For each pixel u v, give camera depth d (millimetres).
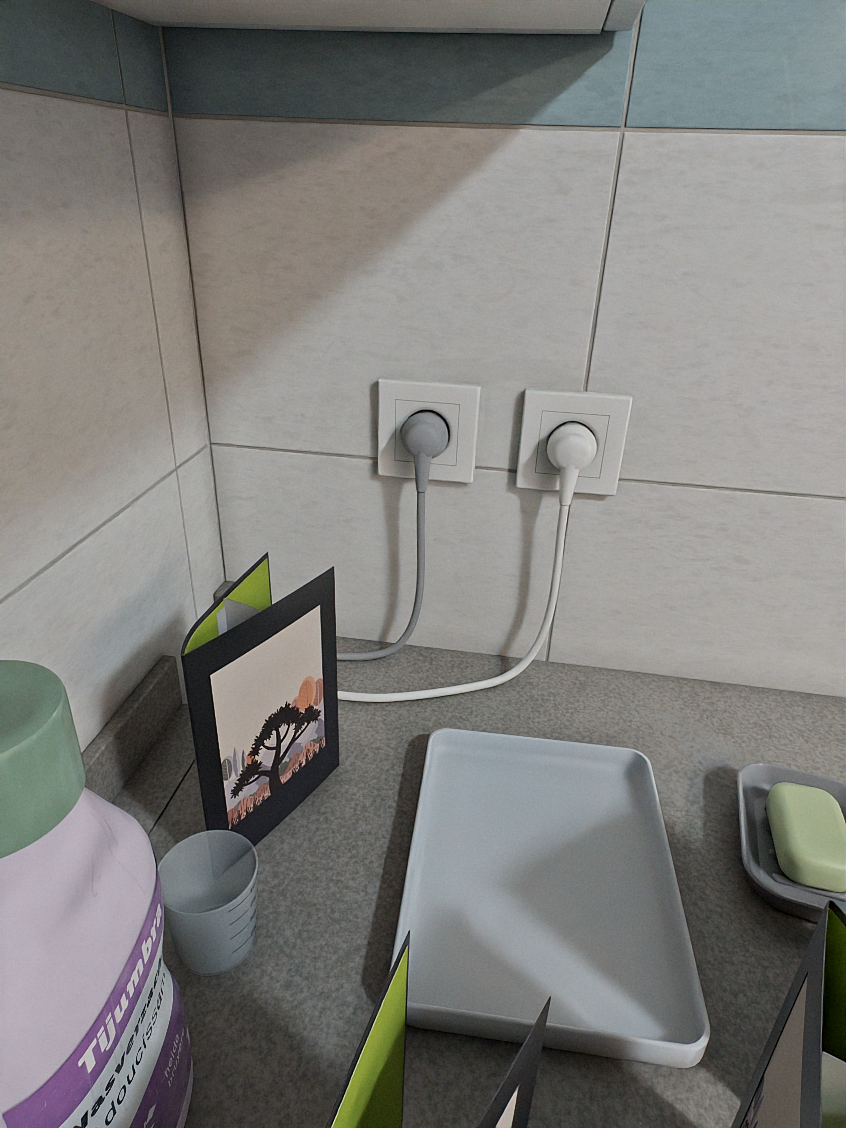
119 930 263
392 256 553
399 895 467
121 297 492
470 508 639
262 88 516
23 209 394
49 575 446
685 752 593
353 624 717
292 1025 395
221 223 562
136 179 498
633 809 533
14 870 222
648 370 562
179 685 614
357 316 578
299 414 624
